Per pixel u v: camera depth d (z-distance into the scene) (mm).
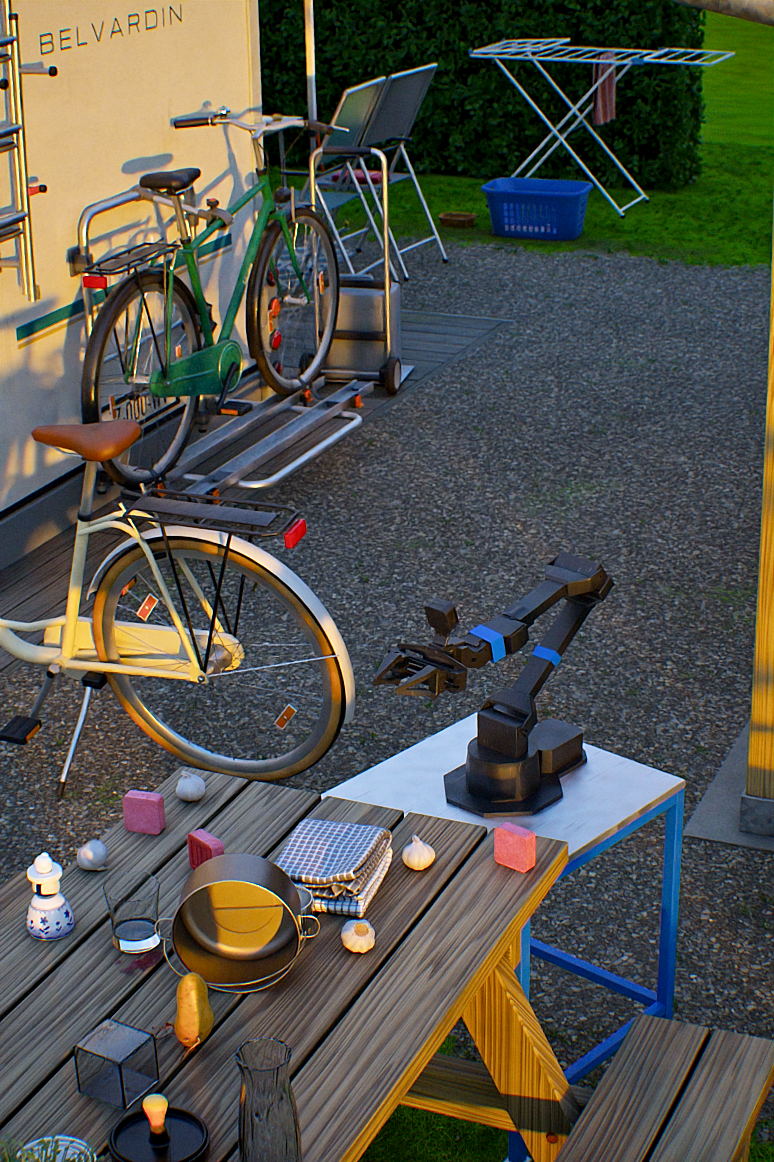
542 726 3534
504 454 7211
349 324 7979
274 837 3141
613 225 10888
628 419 7577
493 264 10034
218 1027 2672
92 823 4706
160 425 7097
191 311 6424
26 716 5257
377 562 6247
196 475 6473
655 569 6147
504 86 11953
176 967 2792
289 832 3175
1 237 5793
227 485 6344
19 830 4676
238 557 4531
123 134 6588
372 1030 2639
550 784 3423
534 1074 2969
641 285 9578
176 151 6934
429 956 2809
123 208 6660
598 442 7322
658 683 5378
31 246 5893
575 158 11043
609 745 5041
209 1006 2571
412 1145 3549
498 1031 2967
